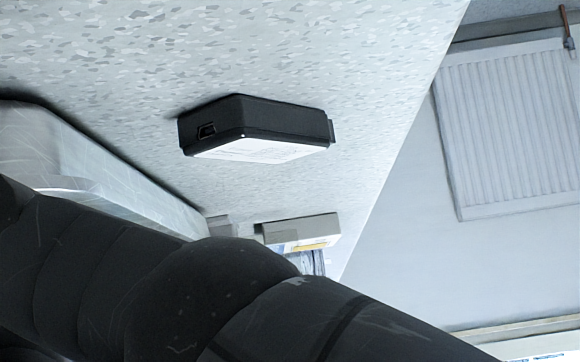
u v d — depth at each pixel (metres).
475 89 2.777
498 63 2.791
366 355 0.058
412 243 2.785
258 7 0.175
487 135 2.741
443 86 2.783
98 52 0.187
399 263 2.774
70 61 0.190
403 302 2.749
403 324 0.062
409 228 2.795
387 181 2.828
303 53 0.210
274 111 0.248
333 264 1.178
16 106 0.205
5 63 0.185
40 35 0.172
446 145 2.762
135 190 0.288
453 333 2.684
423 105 2.874
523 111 2.751
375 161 0.384
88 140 0.247
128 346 0.069
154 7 0.166
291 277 0.071
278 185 0.411
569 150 2.719
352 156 0.363
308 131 0.260
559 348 2.793
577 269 2.744
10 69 0.189
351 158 0.367
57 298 0.073
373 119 0.297
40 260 0.075
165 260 0.071
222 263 0.068
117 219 0.077
